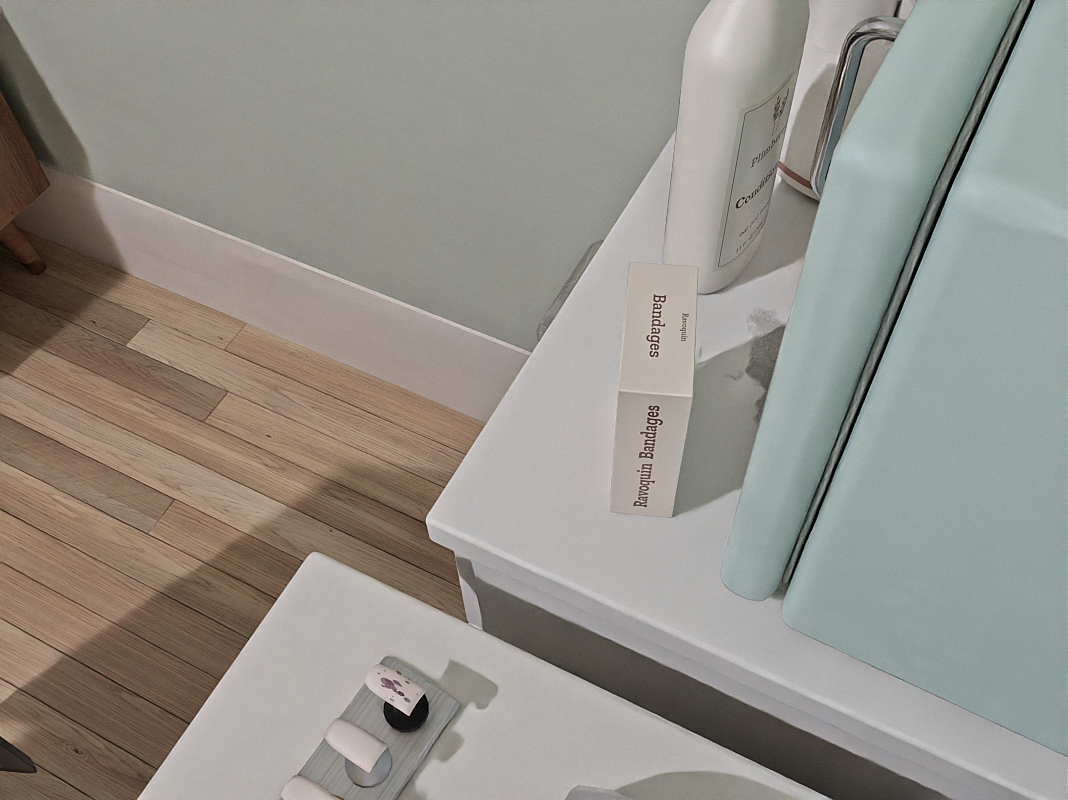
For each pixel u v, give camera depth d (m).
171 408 1.458
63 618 1.278
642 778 0.424
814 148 0.582
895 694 0.441
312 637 0.462
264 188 1.277
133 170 1.392
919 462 0.323
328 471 1.393
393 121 1.070
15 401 1.471
